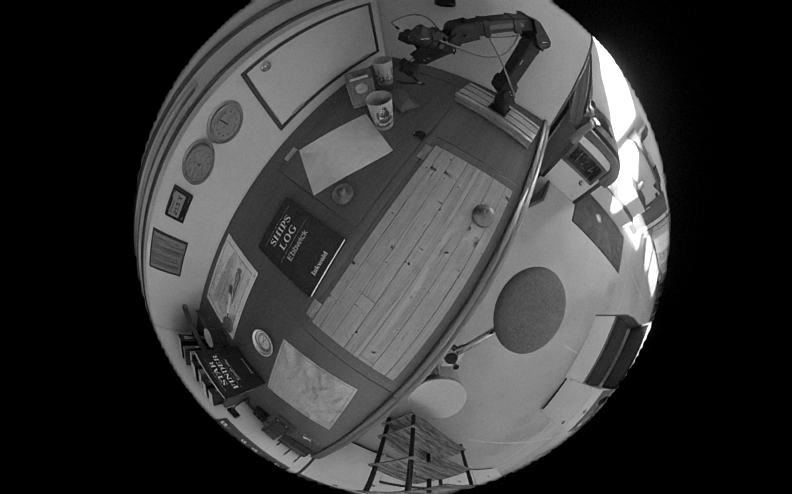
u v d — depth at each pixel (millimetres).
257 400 402
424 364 434
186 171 298
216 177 463
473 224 544
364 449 849
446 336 451
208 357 282
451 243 535
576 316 1117
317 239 543
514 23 227
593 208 1343
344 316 501
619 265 1140
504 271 1300
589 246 1263
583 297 1152
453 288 504
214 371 257
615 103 542
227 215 586
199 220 450
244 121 458
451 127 638
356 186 599
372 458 742
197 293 501
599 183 967
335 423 394
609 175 816
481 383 1081
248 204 621
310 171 628
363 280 525
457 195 569
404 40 382
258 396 410
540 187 1595
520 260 1309
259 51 308
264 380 438
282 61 418
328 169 623
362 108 691
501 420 921
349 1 357
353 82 571
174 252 340
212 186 461
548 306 657
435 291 505
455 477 479
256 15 80
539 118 644
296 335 490
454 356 757
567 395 701
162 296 248
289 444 284
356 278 527
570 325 1106
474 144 614
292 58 442
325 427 384
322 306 511
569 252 1278
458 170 590
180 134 214
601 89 592
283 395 422
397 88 686
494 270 509
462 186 575
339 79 710
